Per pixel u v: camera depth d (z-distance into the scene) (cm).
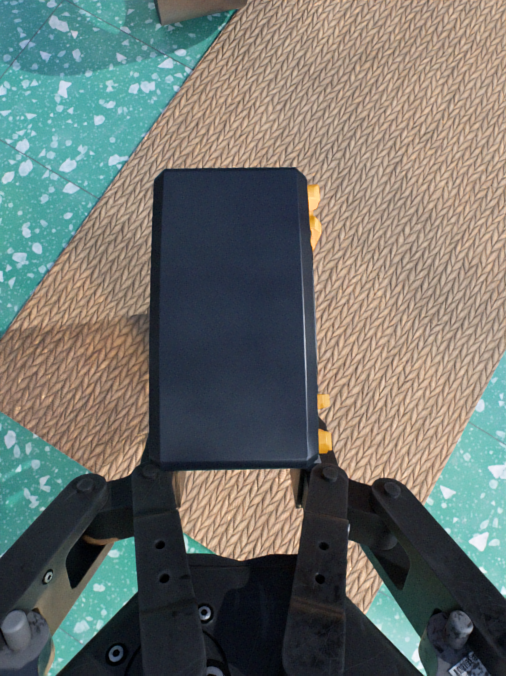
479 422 26.7
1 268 27.8
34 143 29.1
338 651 8.1
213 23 30.7
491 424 26.7
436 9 30.6
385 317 27.2
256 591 9.9
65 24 30.6
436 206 28.3
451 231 28.1
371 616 24.9
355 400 26.4
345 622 8.6
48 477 25.9
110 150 29.1
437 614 10.2
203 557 10.8
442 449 26.0
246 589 10.0
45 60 30.1
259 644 8.9
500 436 26.6
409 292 27.4
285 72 29.7
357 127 29.1
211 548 25.0
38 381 26.3
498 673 8.8
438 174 28.7
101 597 24.9
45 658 9.4
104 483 12.6
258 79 29.6
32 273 27.8
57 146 29.1
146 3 30.9
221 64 29.7
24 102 29.6
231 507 25.4
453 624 9.4
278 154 28.8
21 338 26.7
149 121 29.5
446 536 11.4
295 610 8.8
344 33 30.2
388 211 28.3
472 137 29.1
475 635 9.3
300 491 14.6
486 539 25.6
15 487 25.8
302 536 10.7
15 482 25.8
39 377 26.4
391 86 29.6
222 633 9.1
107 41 30.4
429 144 29.0
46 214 28.4
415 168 28.7
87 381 26.4
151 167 28.5
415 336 27.0
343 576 9.7
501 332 27.1
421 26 30.4
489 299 27.4
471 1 30.8
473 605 9.7
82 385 26.3
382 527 12.7
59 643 24.5
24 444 26.1
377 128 29.1
